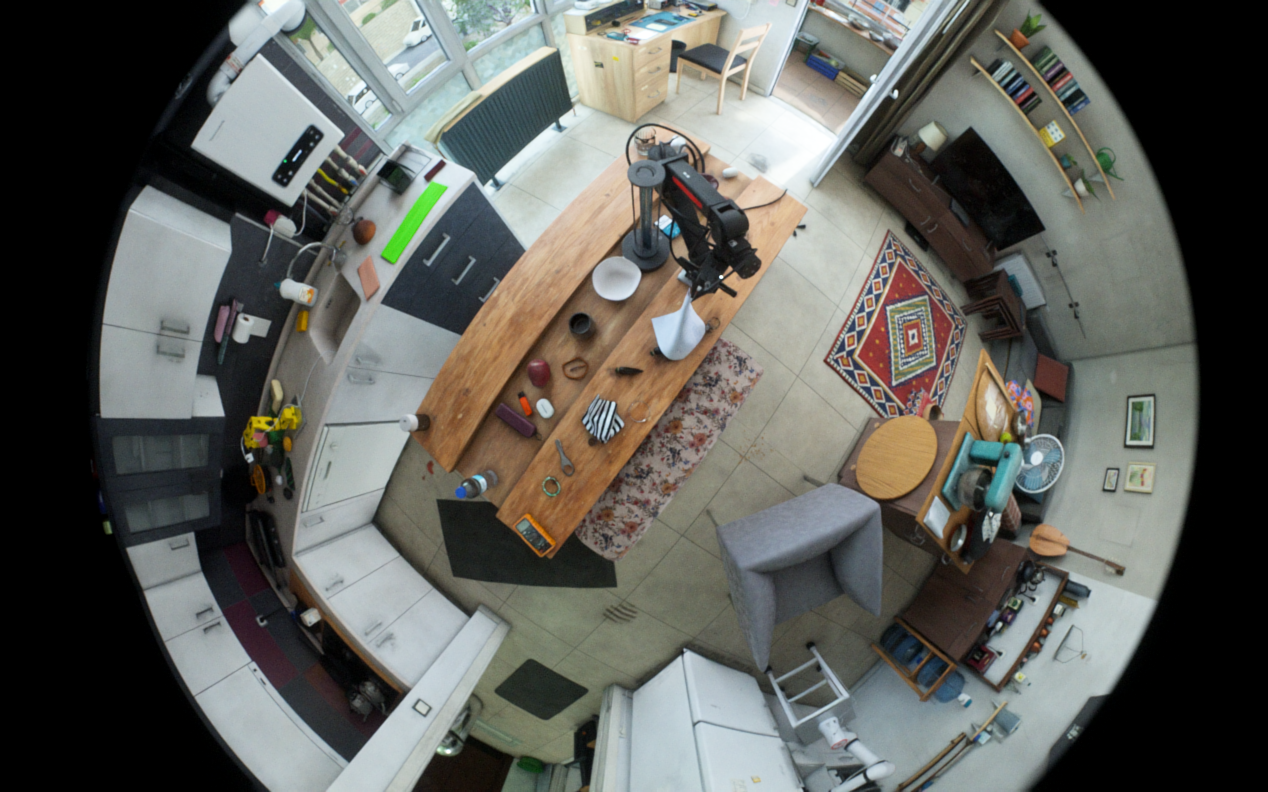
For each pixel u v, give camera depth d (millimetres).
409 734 550
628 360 965
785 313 1821
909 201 1602
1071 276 737
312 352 909
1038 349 1387
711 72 1509
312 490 973
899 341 1809
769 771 704
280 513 874
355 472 1297
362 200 930
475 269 1396
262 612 594
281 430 885
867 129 1557
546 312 972
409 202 934
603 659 1724
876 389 1795
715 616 1740
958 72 530
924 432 1201
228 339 546
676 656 1725
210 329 422
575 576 1750
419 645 1152
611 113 1875
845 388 1802
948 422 1095
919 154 1382
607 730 1240
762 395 1800
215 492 452
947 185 1301
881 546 1044
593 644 1730
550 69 1285
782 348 1812
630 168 596
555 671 1716
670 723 1130
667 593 1749
